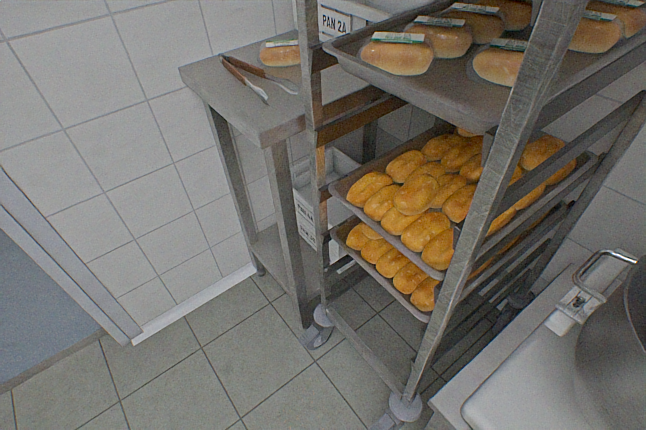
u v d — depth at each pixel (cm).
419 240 67.6
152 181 105.8
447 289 57.4
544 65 30.8
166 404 120.4
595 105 83.4
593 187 85.1
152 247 119.2
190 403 120.2
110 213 103.5
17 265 165.8
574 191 96.6
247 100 77.1
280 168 79.5
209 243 134.0
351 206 74.0
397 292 76.5
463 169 81.4
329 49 55.3
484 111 48.0
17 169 83.4
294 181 136.8
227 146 106.4
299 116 71.9
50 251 98.3
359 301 143.3
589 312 58.1
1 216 85.8
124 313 127.1
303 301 120.8
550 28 29.2
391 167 82.3
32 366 132.0
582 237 100.9
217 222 130.5
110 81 84.8
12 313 148.2
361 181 78.7
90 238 104.1
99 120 88.1
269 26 100.9
